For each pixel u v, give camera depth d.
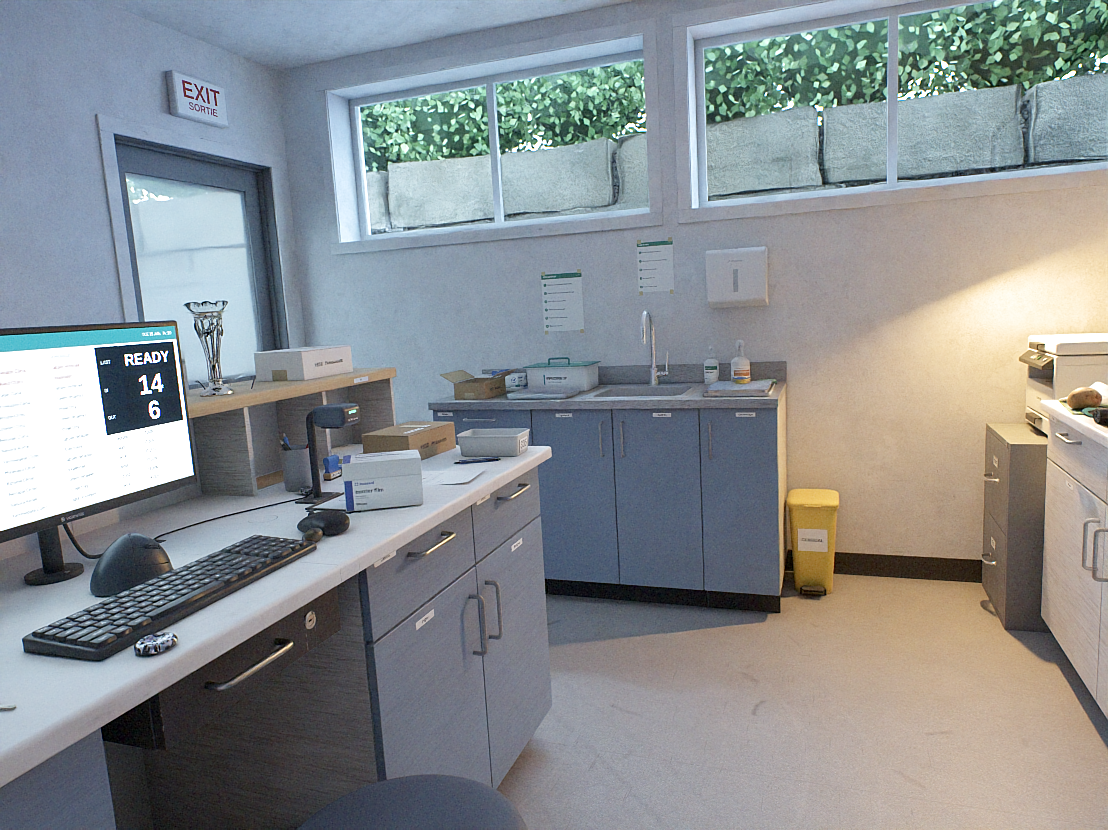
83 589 1.205
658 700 2.506
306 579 1.191
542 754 2.242
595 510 3.259
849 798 1.971
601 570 3.294
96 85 3.100
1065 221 3.019
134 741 0.993
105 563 1.174
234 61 3.818
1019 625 2.850
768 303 3.446
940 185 3.134
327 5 3.296
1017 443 2.764
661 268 3.582
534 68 3.831
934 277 3.205
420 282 4.022
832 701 2.439
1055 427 2.549
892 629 2.925
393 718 1.477
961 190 3.112
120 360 1.323
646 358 3.675
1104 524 2.094
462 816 1.113
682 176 3.475
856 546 3.482
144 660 0.935
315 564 1.262
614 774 2.128
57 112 2.944
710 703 2.469
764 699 2.475
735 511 3.056
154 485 1.389
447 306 3.990
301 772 1.521
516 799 2.044
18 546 1.417
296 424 2.060
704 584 3.168
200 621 1.047
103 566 1.172
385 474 1.580
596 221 3.641
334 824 1.113
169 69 3.443
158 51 3.387
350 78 3.961
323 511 1.453
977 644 2.765
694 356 3.596
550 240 3.745
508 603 2.002
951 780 2.019
